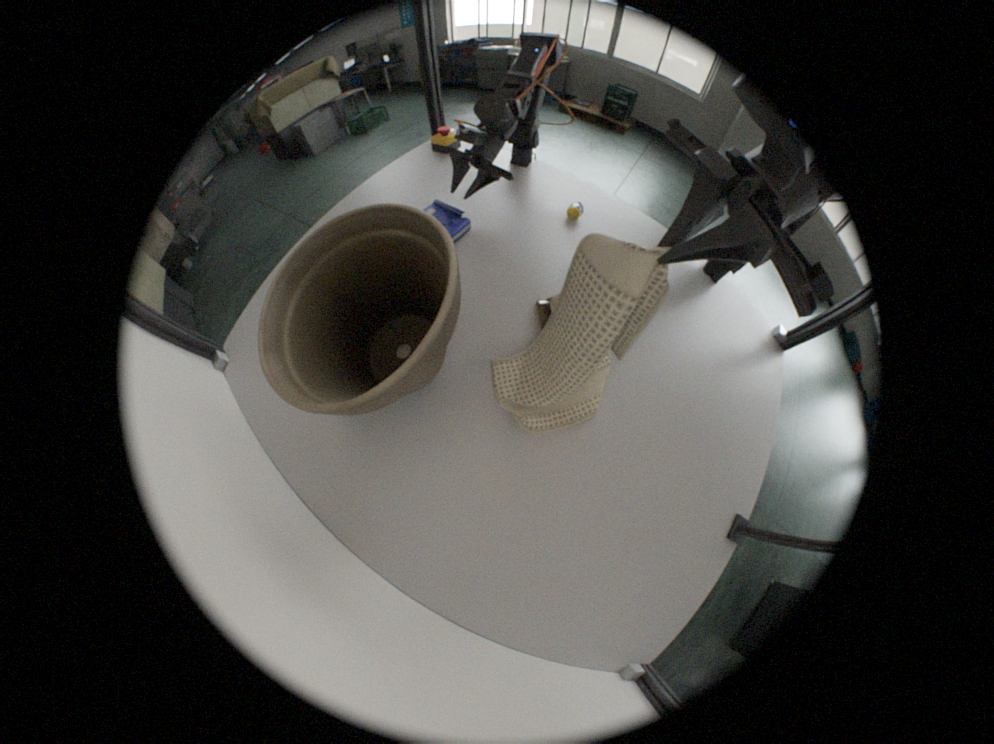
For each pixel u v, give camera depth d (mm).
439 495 355
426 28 203
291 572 185
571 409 392
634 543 333
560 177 555
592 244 201
